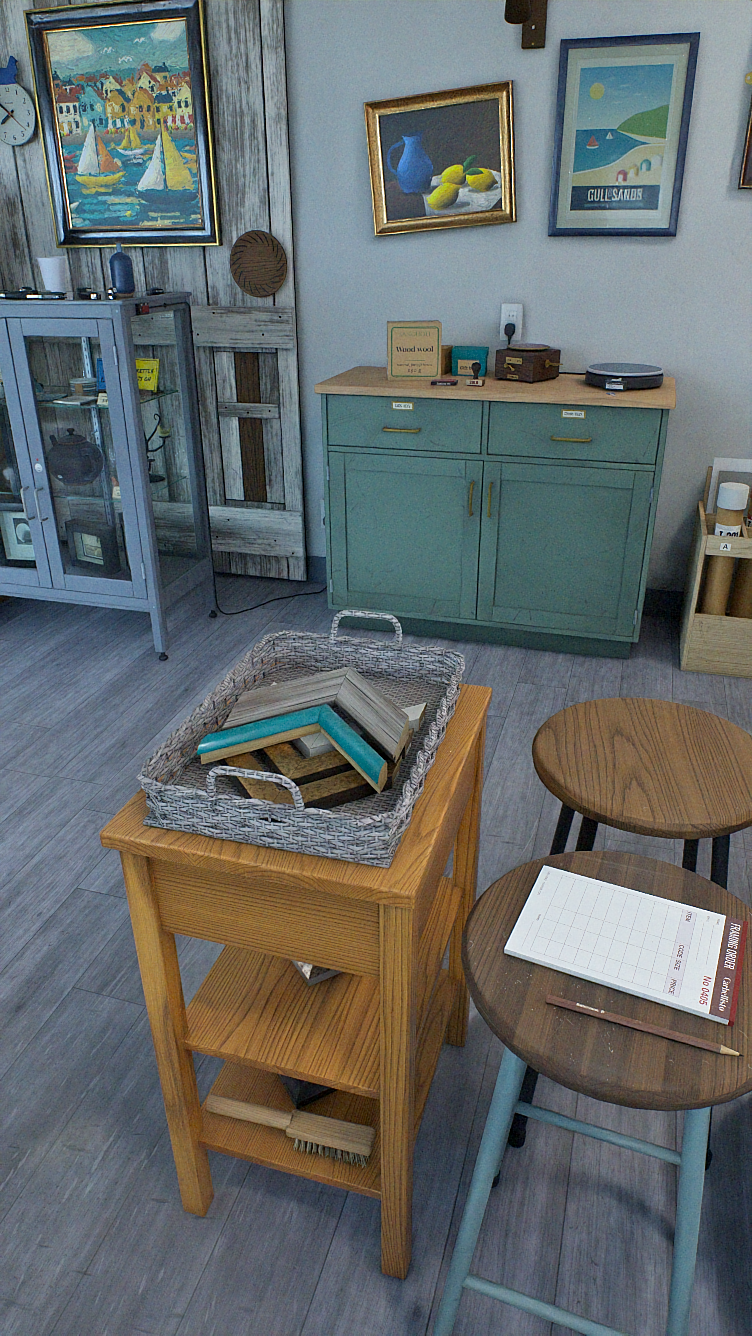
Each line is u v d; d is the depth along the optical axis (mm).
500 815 2147
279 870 903
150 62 2857
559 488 2702
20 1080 1476
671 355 2850
